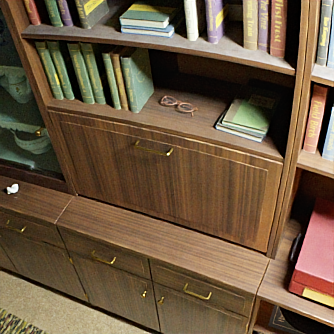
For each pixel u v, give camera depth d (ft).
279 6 2.616
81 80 4.399
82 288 7.575
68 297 8.489
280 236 4.623
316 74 2.838
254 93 4.024
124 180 5.284
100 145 4.941
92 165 5.352
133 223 5.730
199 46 3.257
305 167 3.659
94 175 5.513
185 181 4.719
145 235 5.597
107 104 4.587
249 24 2.912
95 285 7.153
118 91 4.303
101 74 4.308
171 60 4.532
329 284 4.248
